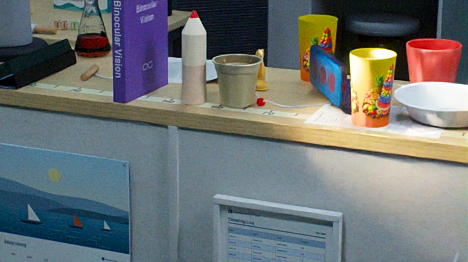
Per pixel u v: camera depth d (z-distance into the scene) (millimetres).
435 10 5259
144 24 1980
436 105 1940
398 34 4785
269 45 5008
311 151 1840
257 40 4441
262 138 1870
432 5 5259
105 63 2258
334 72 1891
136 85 1981
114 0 1913
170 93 2029
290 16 4933
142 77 1997
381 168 1799
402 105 1960
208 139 1911
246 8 4385
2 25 2276
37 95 2019
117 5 1913
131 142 1973
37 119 2040
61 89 2049
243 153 1891
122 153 1986
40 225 2084
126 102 1955
